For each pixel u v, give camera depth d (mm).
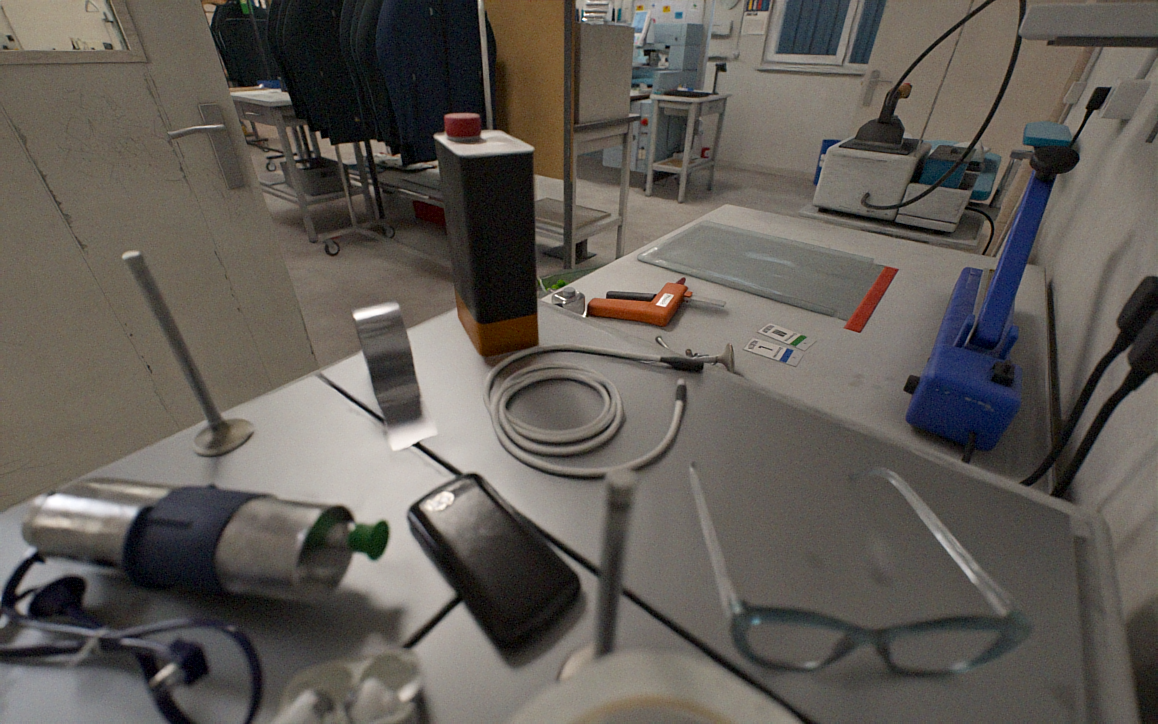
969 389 543
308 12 2373
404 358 421
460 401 433
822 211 1377
